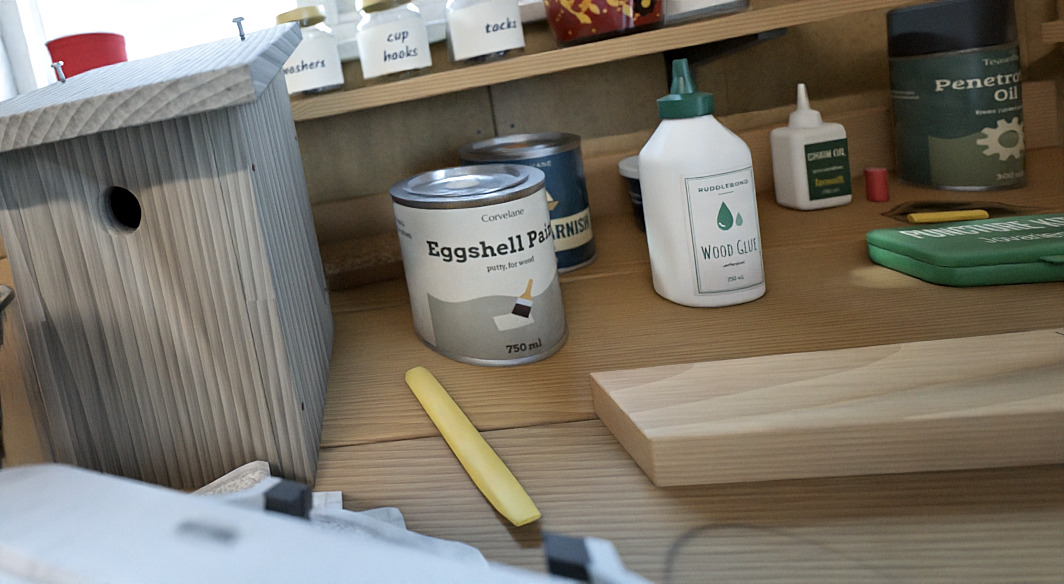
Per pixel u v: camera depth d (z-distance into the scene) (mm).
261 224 208
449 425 234
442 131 524
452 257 281
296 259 269
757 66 485
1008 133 369
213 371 221
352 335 349
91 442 242
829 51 476
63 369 239
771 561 153
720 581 151
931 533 152
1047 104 437
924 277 278
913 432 170
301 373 232
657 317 297
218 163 207
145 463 236
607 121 505
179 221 214
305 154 542
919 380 186
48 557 74
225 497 119
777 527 163
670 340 273
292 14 438
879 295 276
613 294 334
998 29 363
